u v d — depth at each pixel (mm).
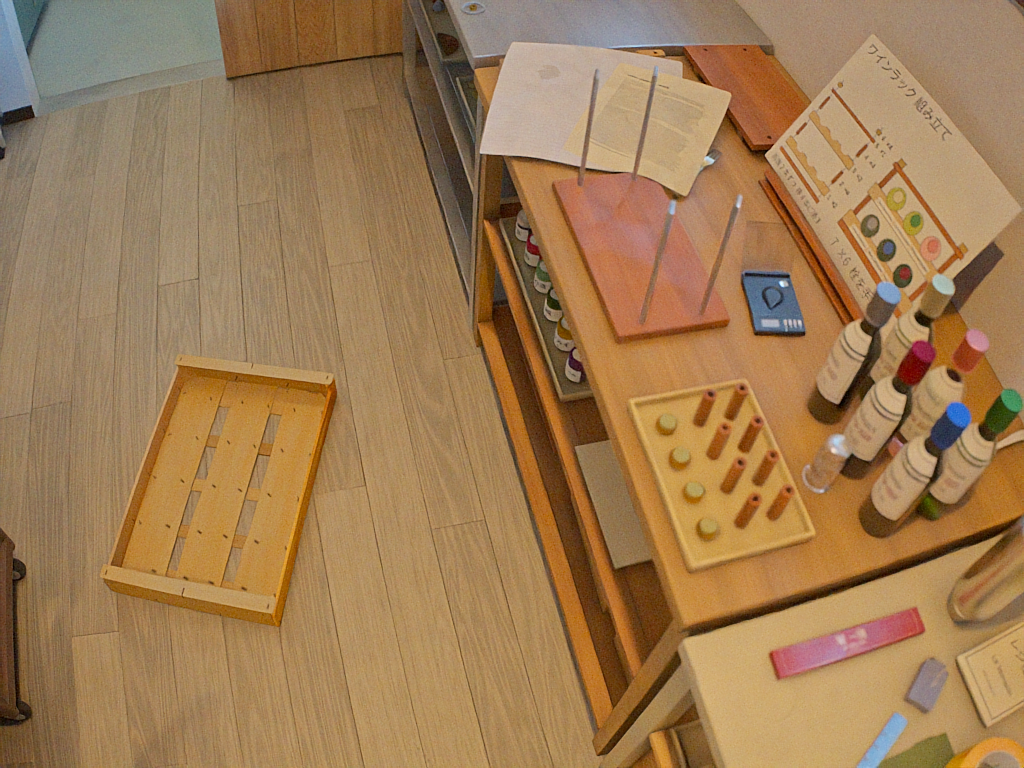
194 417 2011
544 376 1599
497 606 1797
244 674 1667
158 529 1834
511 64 1505
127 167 2541
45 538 1798
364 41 2850
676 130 1436
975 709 913
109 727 1563
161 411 1952
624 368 1165
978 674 923
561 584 1727
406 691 1675
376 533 1878
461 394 2104
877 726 905
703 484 1062
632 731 1325
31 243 2336
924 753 879
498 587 1822
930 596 1006
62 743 1525
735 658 956
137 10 3146
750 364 1182
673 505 1043
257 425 2010
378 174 2547
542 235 1301
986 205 1051
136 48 2963
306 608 1765
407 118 2715
